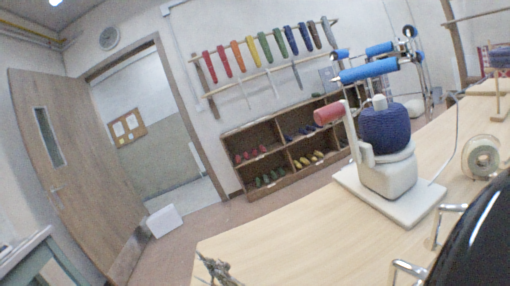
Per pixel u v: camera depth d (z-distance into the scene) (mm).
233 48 1738
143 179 3244
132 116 2999
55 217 909
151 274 1243
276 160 2295
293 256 245
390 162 241
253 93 2109
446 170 261
